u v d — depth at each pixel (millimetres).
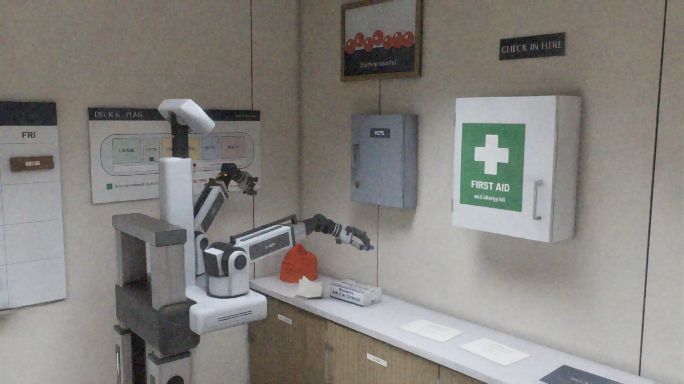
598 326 1980
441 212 2451
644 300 1867
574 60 1972
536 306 2150
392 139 2486
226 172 2617
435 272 2501
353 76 2760
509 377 1871
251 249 2159
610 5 1870
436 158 2449
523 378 1864
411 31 2478
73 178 2388
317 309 2536
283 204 3109
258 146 2958
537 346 2127
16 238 2256
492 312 2298
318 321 2553
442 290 2479
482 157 2074
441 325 2328
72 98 2356
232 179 2695
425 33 2442
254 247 2168
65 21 2312
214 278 2086
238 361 3013
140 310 2067
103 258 2500
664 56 1763
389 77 2586
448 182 2411
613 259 1925
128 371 2255
